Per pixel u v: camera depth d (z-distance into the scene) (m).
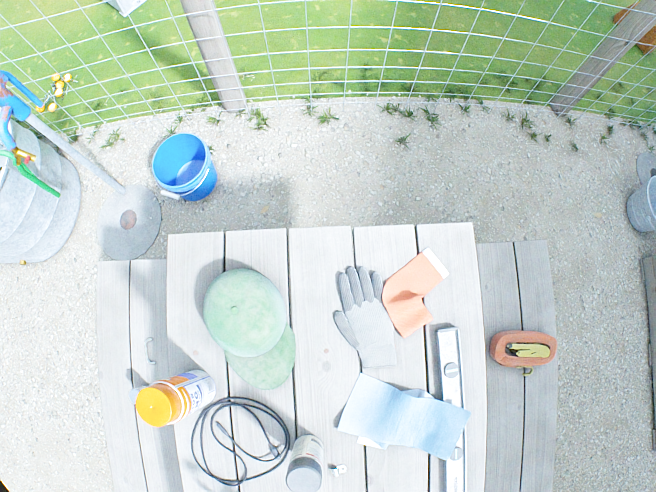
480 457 0.732
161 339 1.080
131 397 0.947
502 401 1.052
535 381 1.065
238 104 1.693
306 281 0.824
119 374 1.046
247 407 0.757
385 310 0.800
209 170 1.518
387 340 0.784
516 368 1.077
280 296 0.791
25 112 0.868
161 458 0.985
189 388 0.622
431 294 0.822
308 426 0.750
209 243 0.840
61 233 1.525
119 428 1.001
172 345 0.784
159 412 0.523
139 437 1.009
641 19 1.028
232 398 0.756
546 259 1.162
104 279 1.118
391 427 0.724
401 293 0.816
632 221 1.642
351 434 0.748
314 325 0.802
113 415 1.011
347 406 0.759
